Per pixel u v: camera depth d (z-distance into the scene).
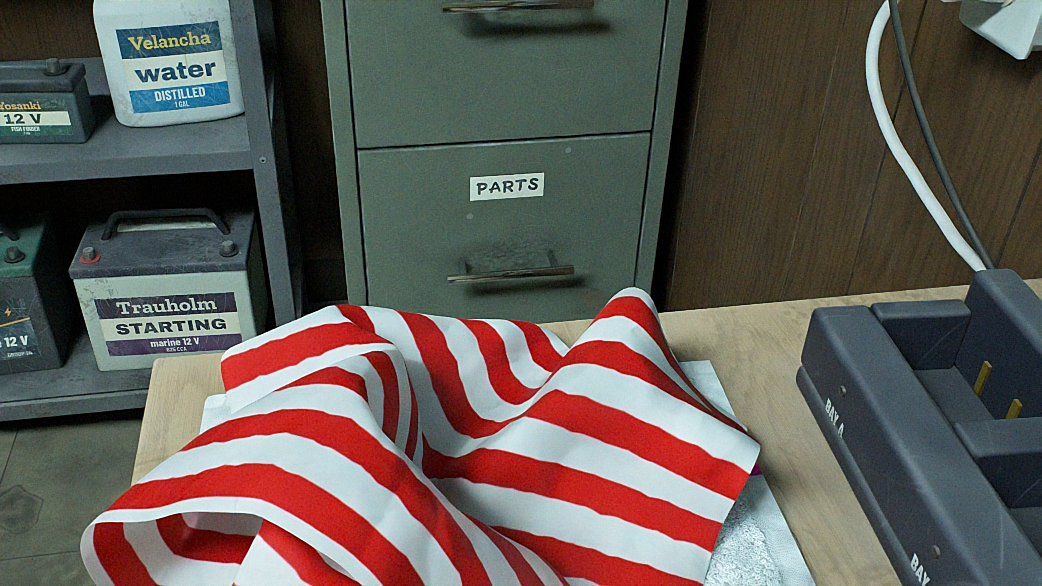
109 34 1.292
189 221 1.560
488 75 1.033
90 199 1.737
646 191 1.154
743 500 0.382
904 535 0.349
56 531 1.458
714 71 1.075
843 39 0.797
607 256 1.197
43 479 1.542
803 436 0.418
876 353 0.395
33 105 1.294
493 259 1.170
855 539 0.373
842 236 0.826
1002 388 0.402
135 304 1.499
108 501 1.508
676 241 1.249
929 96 0.687
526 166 1.104
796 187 0.903
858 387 0.381
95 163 1.303
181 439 0.408
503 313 1.220
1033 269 0.597
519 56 1.027
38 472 1.554
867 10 0.757
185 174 1.741
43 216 1.570
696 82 1.132
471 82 1.034
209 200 1.779
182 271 1.474
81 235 1.774
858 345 0.399
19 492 1.519
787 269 0.937
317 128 1.735
